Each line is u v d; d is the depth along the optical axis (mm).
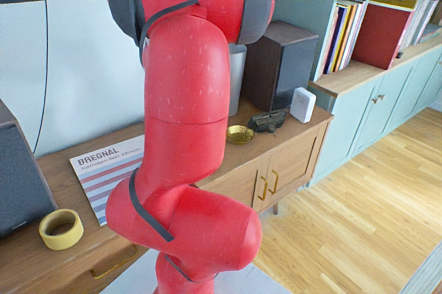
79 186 918
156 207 427
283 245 1443
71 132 1081
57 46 914
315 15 1215
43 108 941
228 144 1100
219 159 402
